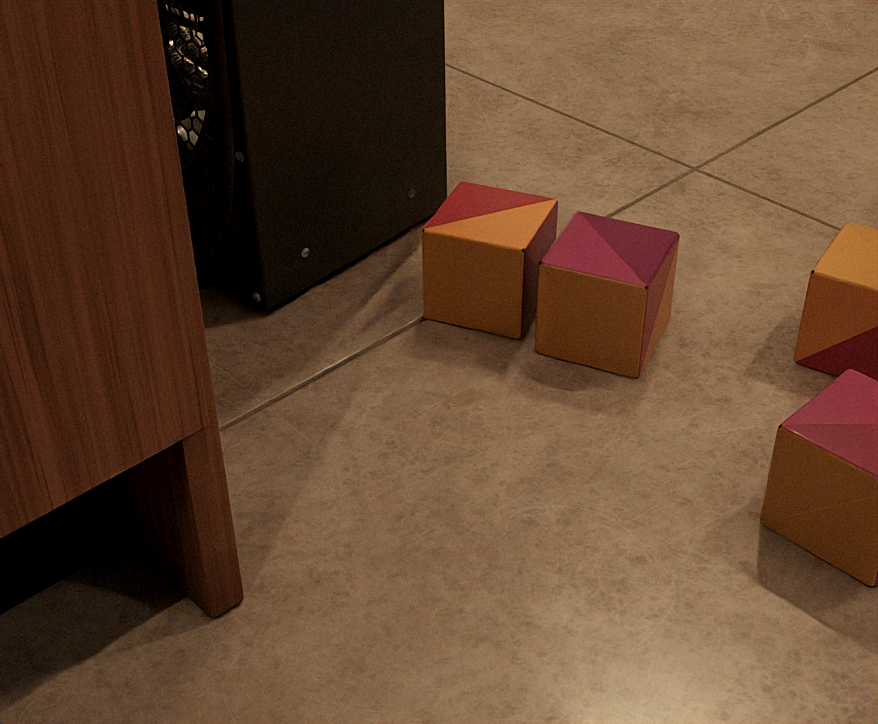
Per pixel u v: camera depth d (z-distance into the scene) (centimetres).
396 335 72.1
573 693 51.9
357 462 63.4
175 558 55.1
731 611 55.2
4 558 54.3
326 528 59.7
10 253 39.8
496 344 71.2
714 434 64.7
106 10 38.4
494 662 53.2
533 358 70.1
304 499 61.3
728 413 66.0
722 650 53.5
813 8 109.9
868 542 55.0
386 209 77.8
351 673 52.9
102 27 38.6
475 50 103.8
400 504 61.0
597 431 65.1
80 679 52.8
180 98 69.2
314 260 74.6
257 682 52.6
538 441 64.5
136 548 58.9
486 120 93.6
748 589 56.2
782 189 84.7
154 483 53.0
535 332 69.6
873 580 55.8
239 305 74.7
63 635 54.8
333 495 61.5
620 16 109.0
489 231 69.4
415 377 68.9
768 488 58.0
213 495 51.5
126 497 56.4
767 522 59.0
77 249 41.5
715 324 72.4
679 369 69.1
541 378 68.7
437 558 58.1
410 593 56.4
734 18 108.3
